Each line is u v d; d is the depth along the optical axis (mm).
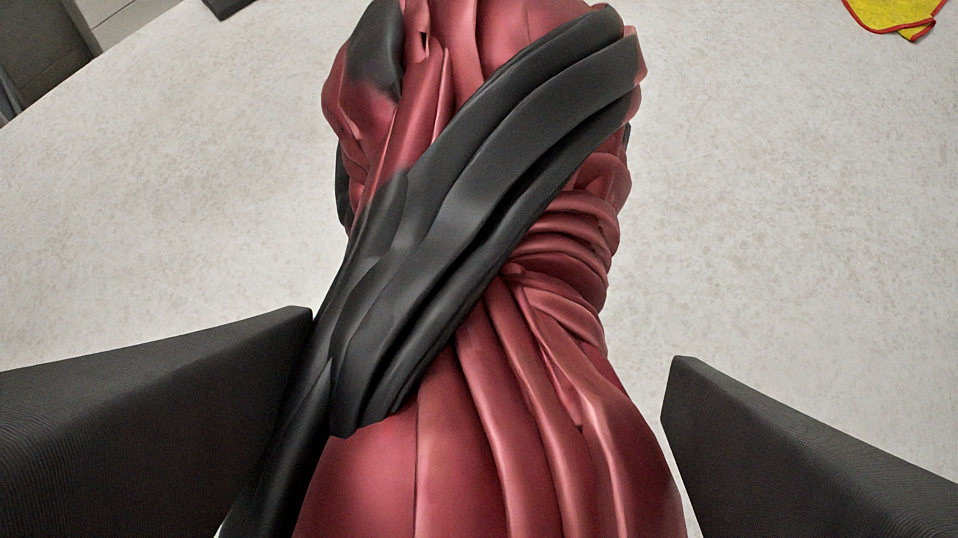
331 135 570
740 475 66
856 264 500
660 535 76
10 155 585
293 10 645
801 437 57
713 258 507
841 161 544
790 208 524
